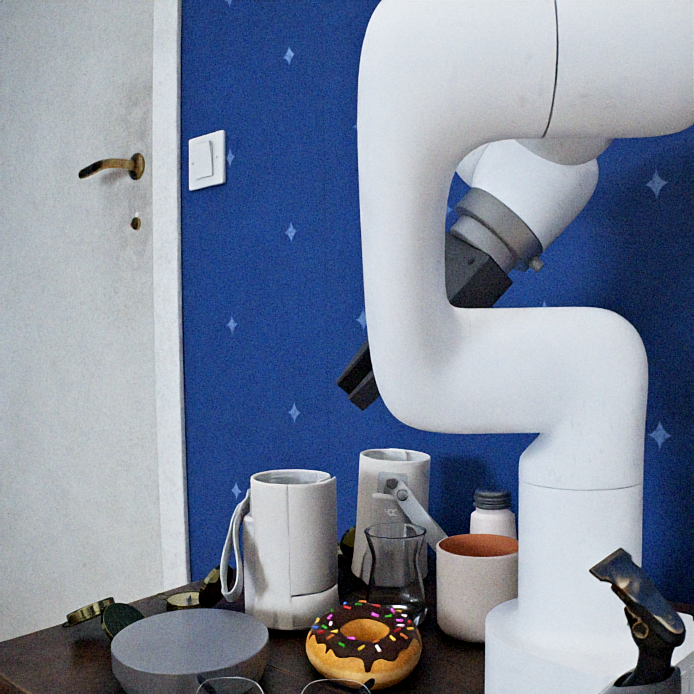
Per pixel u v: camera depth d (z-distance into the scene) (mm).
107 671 577
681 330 750
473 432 466
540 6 310
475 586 620
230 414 1183
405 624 586
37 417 1586
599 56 311
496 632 468
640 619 302
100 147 1404
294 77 1077
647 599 308
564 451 442
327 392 1054
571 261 824
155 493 1320
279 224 1104
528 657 433
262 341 1133
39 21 1558
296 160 1079
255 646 556
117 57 1365
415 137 337
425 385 434
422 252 381
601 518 435
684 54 309
